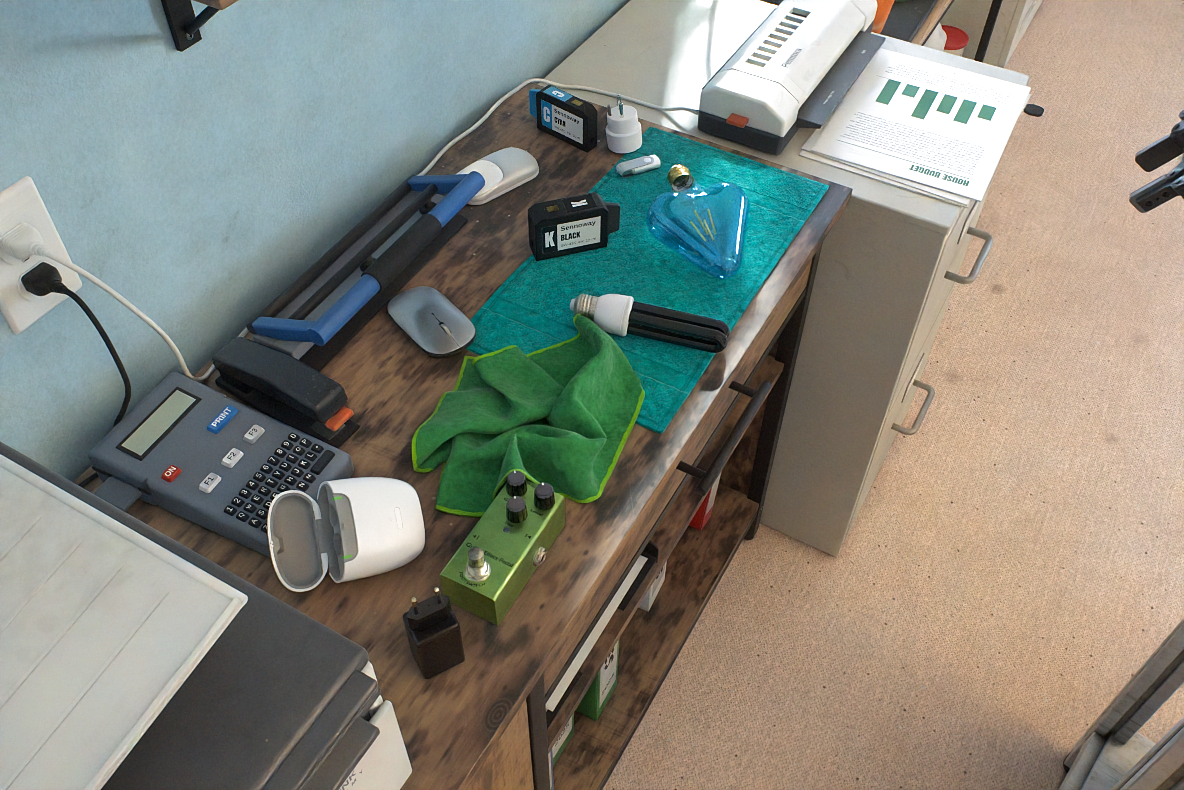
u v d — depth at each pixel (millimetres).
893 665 1635
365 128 1153
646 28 1518
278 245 1098
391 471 951
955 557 1769
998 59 2611
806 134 1346
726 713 1579
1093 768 1377
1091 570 1755
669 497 1102
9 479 632
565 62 1454
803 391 1533
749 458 1639
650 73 1438
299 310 1009
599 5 1536
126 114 863
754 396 1120
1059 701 1598
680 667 1628
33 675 560
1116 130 2614
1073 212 2394
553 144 1291
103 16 808
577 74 1434
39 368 883
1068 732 1565
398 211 1153
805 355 1483
